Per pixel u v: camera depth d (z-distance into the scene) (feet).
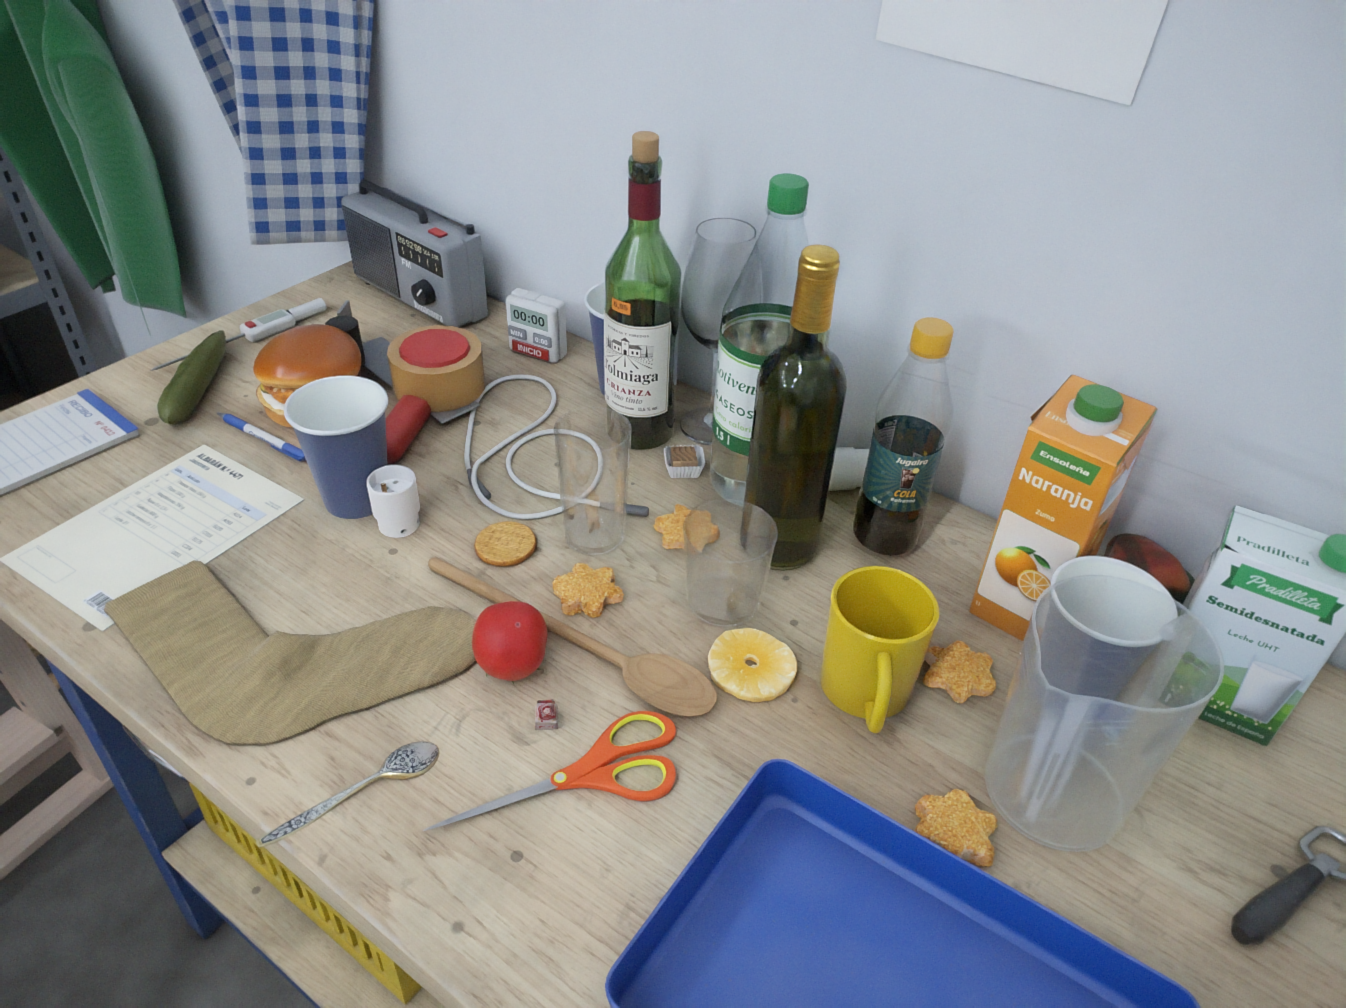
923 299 3.054
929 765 2.542
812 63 2.888
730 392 2.987
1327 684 2.800
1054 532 2.617
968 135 2.724
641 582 2.999
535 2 3.368
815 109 2.953
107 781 5.728
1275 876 2.350
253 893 4.473
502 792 2.436
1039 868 2.338
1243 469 2.738
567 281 3.958
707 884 2.261
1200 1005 2.118
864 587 2.664
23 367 8.428
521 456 3.442
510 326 3.862
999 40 2.552
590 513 3.229
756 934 2.183
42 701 5.344
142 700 2.608
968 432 3.198
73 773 5.835
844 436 3.511
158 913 5.224
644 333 3.184
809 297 2.527
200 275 5.761
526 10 3.408
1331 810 2.492
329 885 2.248
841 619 2.484
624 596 2.952
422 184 4.188
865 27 2.745
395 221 3.942
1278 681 2.498
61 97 4.711
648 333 3.186
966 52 2.613
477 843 2.331
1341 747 2.638
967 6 2.557
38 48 5.006
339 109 3.964
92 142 5.144
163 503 3.185
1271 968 2.185
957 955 2.166
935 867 2.252
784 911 2.225
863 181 2.977
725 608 2.930
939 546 3.171
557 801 2.422
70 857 5.444
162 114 5.126
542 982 2.097
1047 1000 2.103
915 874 2.292
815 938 2.181
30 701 5.291
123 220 5.369
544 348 3.858
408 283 4.056
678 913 2.193
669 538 3.093
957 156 2.771
